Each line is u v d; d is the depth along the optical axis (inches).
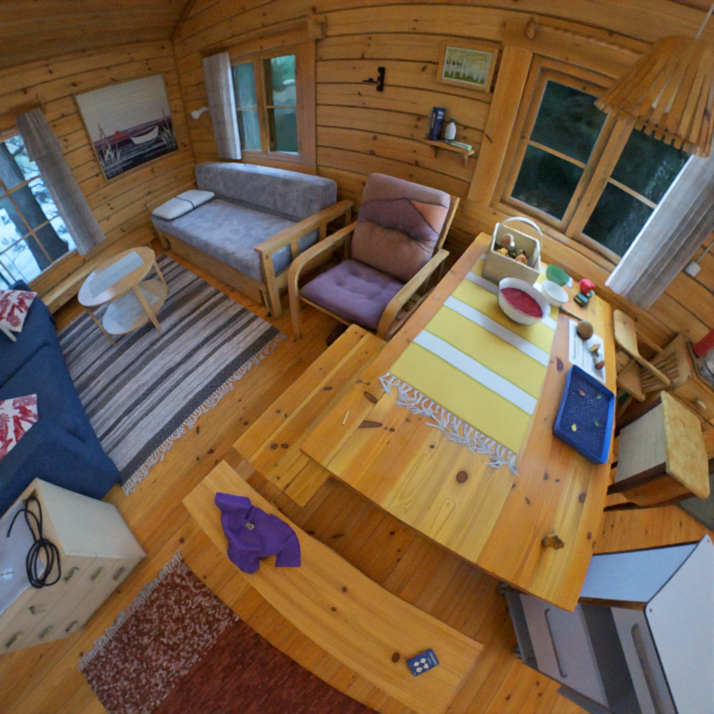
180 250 94.40
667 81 9.49
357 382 33.50
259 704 25.86
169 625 32.42
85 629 27.38
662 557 17.85
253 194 80.74
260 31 44.69
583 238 45.97
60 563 20.67
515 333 39.55
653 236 30.49
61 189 58.55
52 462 29.46
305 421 42.47
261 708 25.42
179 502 47.86
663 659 9.00
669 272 31.54
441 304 42.25
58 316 78.62
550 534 22.66
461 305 42.34
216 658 30.25
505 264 43.12
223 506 33.16
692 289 31.91
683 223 25.33
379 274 66.35
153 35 48.08
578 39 19.81
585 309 45.46
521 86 31.39
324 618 26.46
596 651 16.34
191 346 71.25
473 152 46.98
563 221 46.86
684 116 9.16
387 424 30.51
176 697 23.98
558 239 49.06
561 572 19.96
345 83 49.74
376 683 21.06
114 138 65.70
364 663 22.80
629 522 44.11
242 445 39.54
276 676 29.66
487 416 31.24
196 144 94.24
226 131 76.22
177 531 44.27
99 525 33.96
